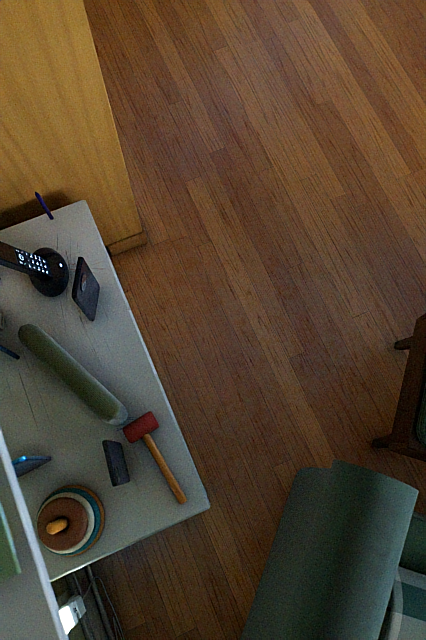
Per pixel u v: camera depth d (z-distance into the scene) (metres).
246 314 1.566
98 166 1.165
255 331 1.552
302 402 1.499
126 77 1.779
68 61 0.865
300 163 1.703
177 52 1.809
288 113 1.752
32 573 0.497
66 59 0.859
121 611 1.351
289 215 1.653
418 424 1.157
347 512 0.852
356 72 1.799
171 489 1.004
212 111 1.749
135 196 1.662
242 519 1.414
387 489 0.850
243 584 1.372
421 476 1.451
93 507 0.958
